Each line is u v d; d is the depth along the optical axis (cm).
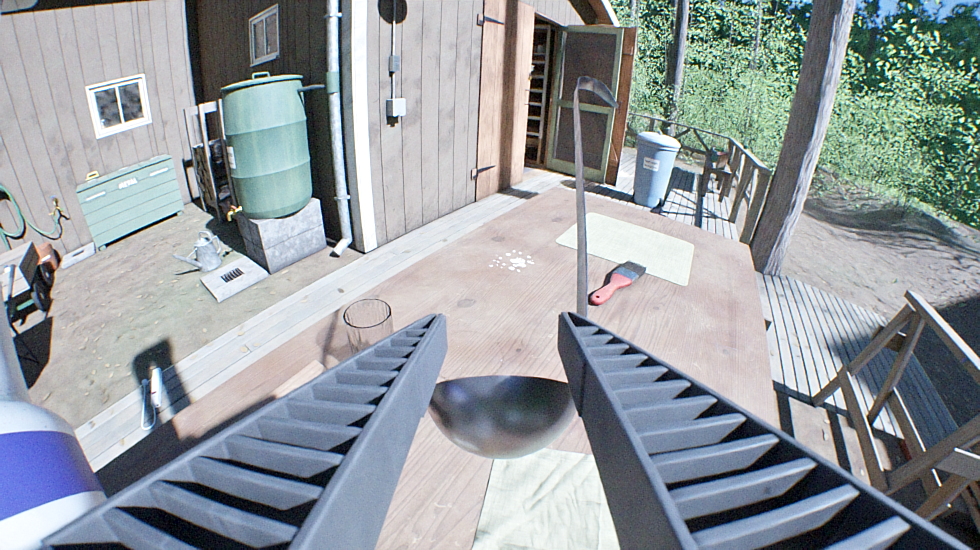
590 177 436.1
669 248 92.2
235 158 176.5
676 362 54.2
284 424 5.8
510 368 52.7
